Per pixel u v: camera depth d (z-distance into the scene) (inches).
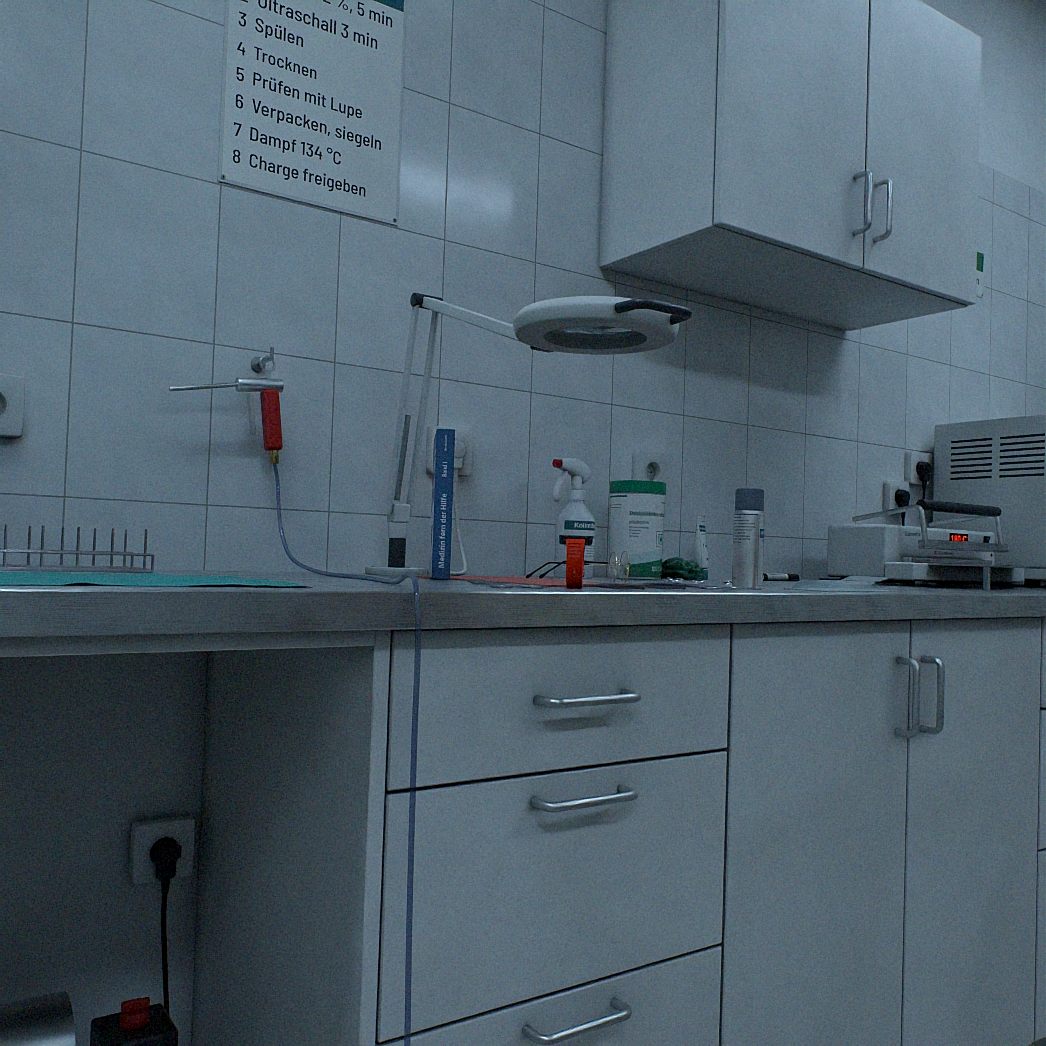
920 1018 58.54
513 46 70.33
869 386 94.55
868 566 80.42
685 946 47.24
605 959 44.32
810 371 89.42
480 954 40.42
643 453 76.35
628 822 45.16
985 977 62.73
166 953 52.18
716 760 48.54
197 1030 54.55
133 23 55.15
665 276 76.42
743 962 49.61
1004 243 109.01
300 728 43.68
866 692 55.63
